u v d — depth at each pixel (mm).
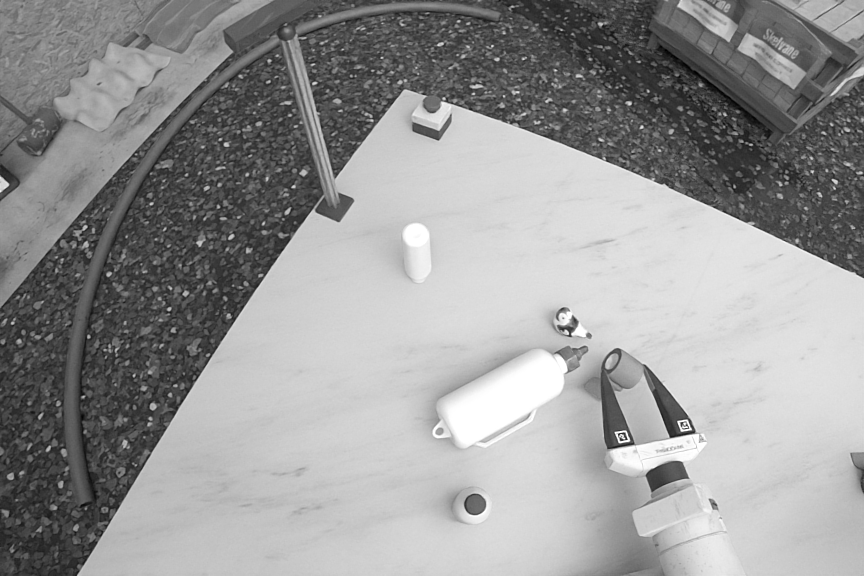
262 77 2464
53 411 1698
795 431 801
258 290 918
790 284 930
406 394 836
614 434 685
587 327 889
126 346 1813
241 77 2461
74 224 2072
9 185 2100
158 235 2038
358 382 844
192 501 753
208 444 794
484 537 739
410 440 804
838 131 2361
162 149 2216
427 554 728
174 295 1908
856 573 699
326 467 783
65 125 2319
